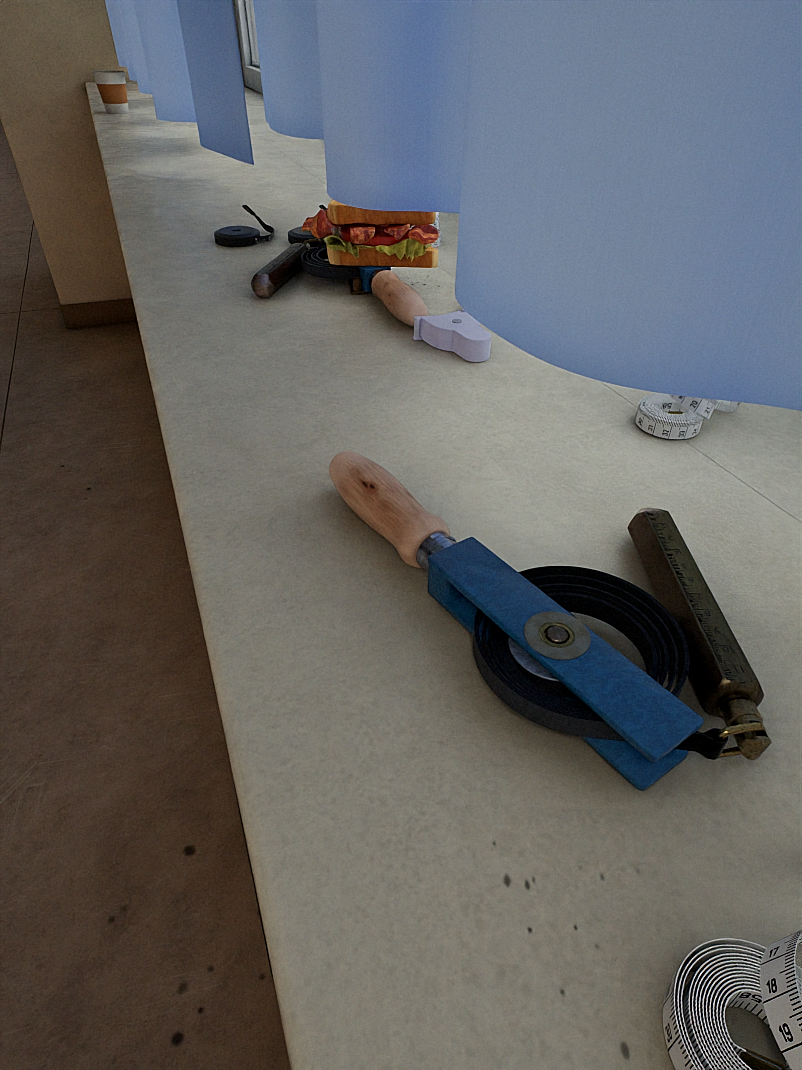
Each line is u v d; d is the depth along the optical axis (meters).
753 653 0.292
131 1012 0.856
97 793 1.088
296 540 0.351
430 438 0.436
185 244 0.782
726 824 0.231
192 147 1.293
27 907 0.953
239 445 0.427
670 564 0.303
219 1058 0.819
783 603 0.316
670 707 0.237
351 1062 0.179
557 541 0.352
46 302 2.859
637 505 0.378
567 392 0.489
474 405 0.472
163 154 1.231
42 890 0.971
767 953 0.185
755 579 0.329
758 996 0.182
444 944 0.201
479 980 0.194
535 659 0.261
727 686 0.252
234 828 1.041
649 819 0.232
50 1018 0.852
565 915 0.207
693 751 0.253
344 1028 0.185
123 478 1.809
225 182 1.051
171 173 1.099
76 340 2.544
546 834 0.227
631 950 0.200
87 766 1.126
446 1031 0.184
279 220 0.873
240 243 0.773
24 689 1.251
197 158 1.206
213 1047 0.828
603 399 0.480
